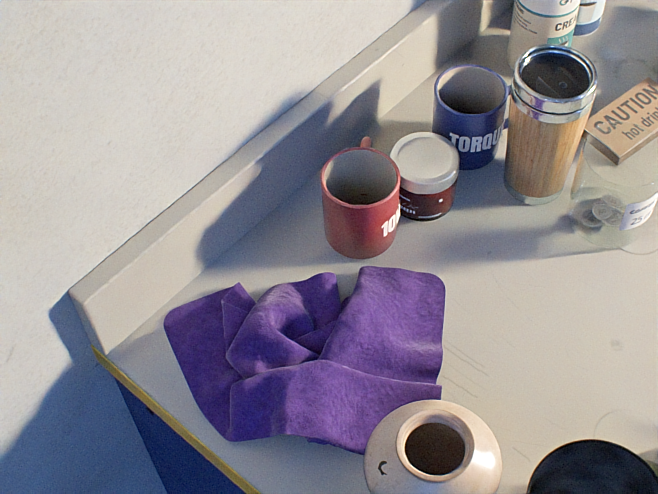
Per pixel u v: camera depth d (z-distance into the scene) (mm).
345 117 1108
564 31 1146
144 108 868
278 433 910
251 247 1073
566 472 767
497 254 1060
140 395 995
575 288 1033
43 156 801
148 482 1303
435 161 1046
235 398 935
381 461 841
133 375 986
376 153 1022
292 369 934
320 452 934
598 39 1249
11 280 856
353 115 1119
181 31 848
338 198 1074
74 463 1121
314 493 910
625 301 1022
